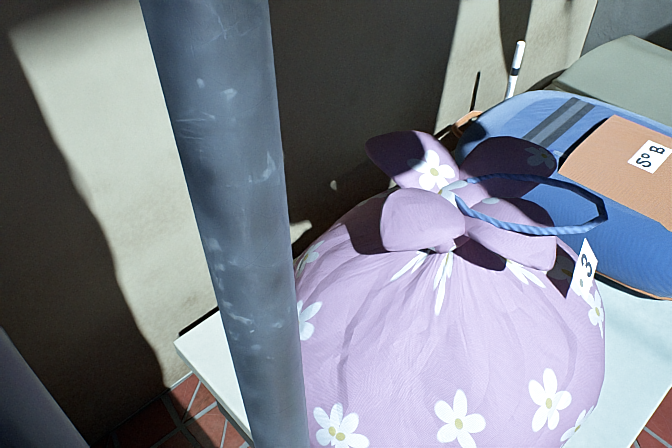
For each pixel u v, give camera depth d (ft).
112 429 2.337
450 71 2.738
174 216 1.944
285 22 1.841
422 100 2.694
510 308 1.383
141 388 2.316
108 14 1.424
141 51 1.539
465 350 1.331
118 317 2.008
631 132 2.279
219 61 0.352
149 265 1.982
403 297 1.396
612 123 2.325
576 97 2.590
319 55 2.033
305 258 1.680
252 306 0.531
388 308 1.402
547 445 1.403
